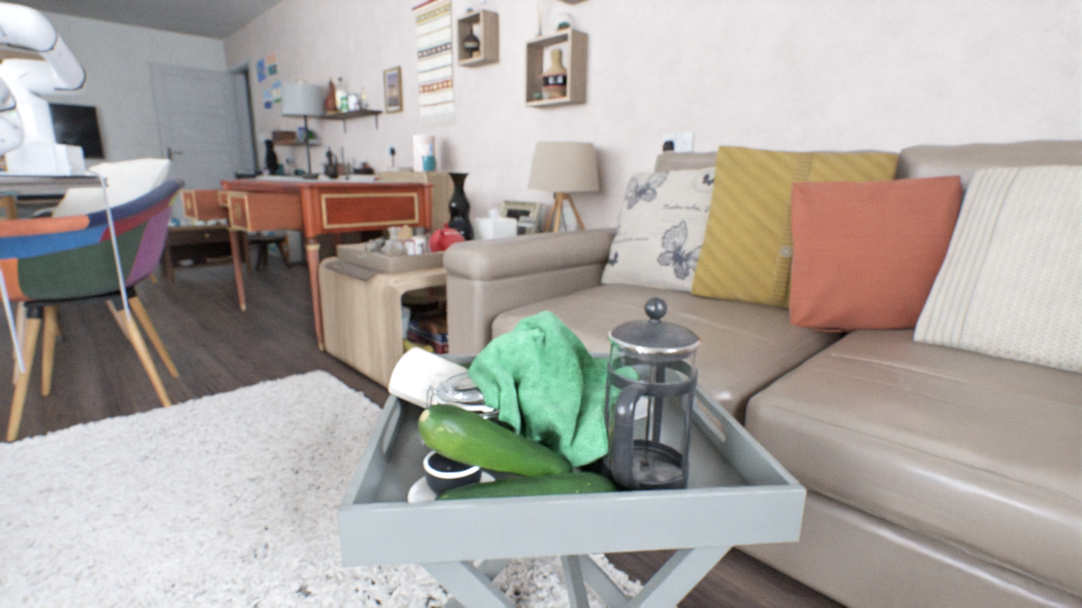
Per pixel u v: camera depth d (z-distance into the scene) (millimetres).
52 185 1323
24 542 1114
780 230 1439
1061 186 1072
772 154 1498
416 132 3672
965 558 798
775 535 526
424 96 3520
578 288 1868
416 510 481
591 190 2357
